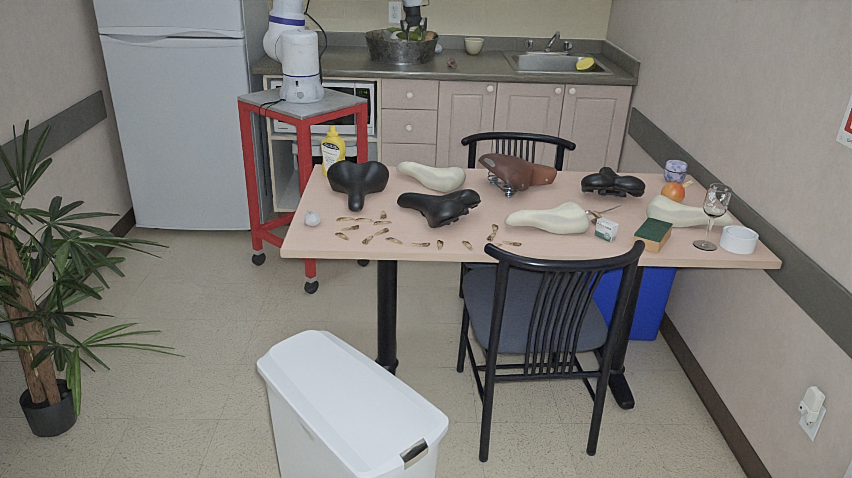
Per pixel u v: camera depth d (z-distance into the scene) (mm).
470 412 2294
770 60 1995
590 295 1812
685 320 2556
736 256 1889
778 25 1956
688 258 1868
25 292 1825
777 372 1924
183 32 2954
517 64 3555
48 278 2711
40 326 1892
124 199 3430
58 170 2772
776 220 1945
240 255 3276
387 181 2232
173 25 2925
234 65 3032
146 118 3130
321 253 1840
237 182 3302
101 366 2454
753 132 2084
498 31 3629
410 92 3147
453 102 3197
